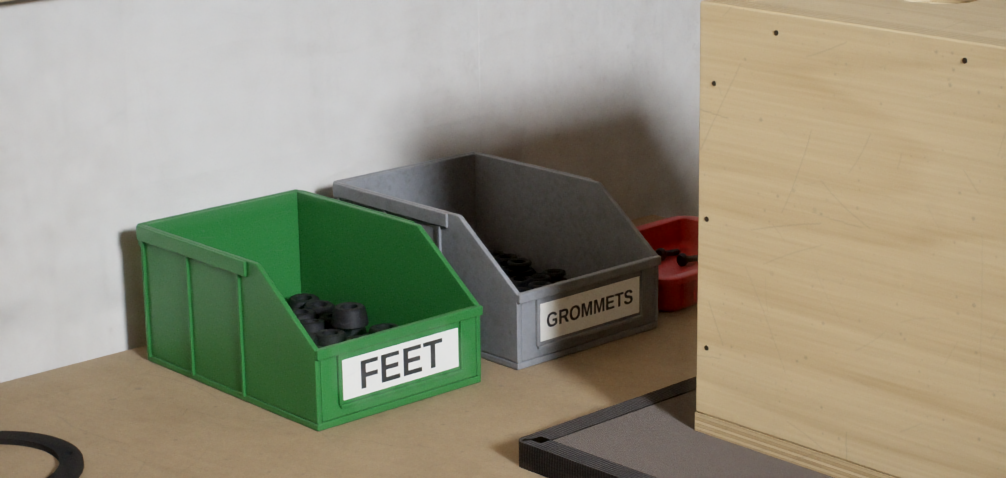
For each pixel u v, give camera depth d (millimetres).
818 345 907
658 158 1400
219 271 1050
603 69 1349
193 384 1081
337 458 979
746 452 945
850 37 862
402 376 1041
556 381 1079
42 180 1087
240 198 1175
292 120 1189
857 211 877
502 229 1241
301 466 969
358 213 1126
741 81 911
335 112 1209
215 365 1070
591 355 1118
